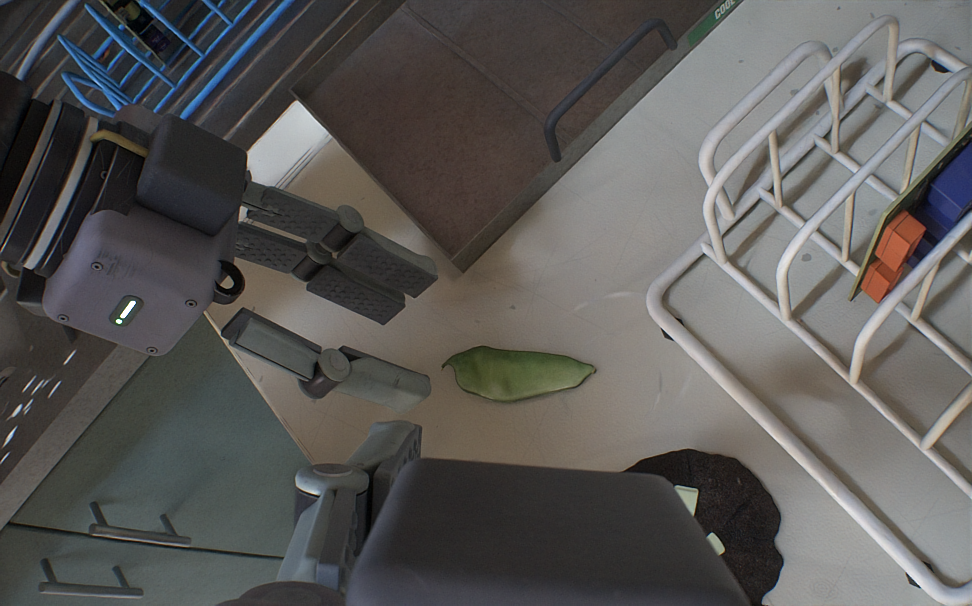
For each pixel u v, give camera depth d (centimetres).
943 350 33.7
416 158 48.7
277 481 102.9
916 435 32.9
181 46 78.8
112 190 26.8
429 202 47.3
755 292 37.6
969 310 34.5
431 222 46.7
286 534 113.6
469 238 45.4
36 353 72.7
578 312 41.7
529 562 6.3
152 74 81.2
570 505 7.7
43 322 73.7
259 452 96.1
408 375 35.7
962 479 31.6
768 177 39.2
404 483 8.1
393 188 48.6
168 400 79.6
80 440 74.6
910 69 39.2
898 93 39.0
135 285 27.3
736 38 43.5
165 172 26.9
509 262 44.1
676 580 6.1
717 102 42.7
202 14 81.2
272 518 108.1
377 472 16.6
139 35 73.6
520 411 41.1
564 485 8.4
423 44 51.6
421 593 5.8
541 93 46.9
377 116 51.0
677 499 8.2
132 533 82.4
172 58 78.8
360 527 15.9
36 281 34.1
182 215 28.5
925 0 40.0
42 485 74.8
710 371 37.3
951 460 32.8
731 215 39.0
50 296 27.6
